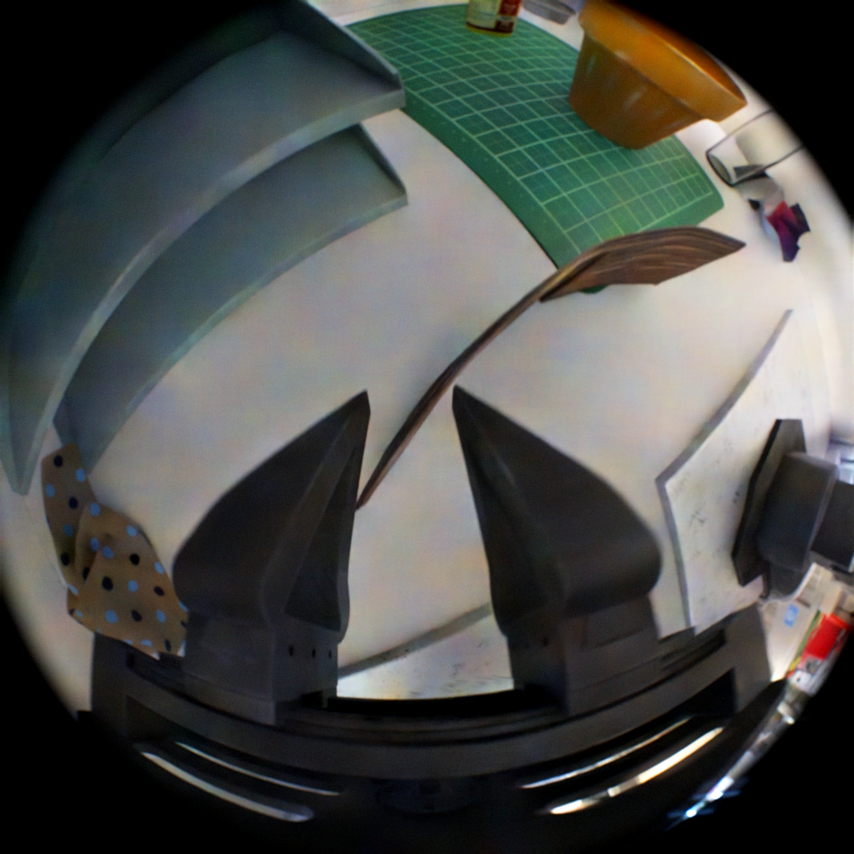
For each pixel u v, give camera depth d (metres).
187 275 0.148
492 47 0.134
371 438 0.178
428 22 0.122
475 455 0.088
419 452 0.180
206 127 0.067
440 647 0.181
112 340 0.147
